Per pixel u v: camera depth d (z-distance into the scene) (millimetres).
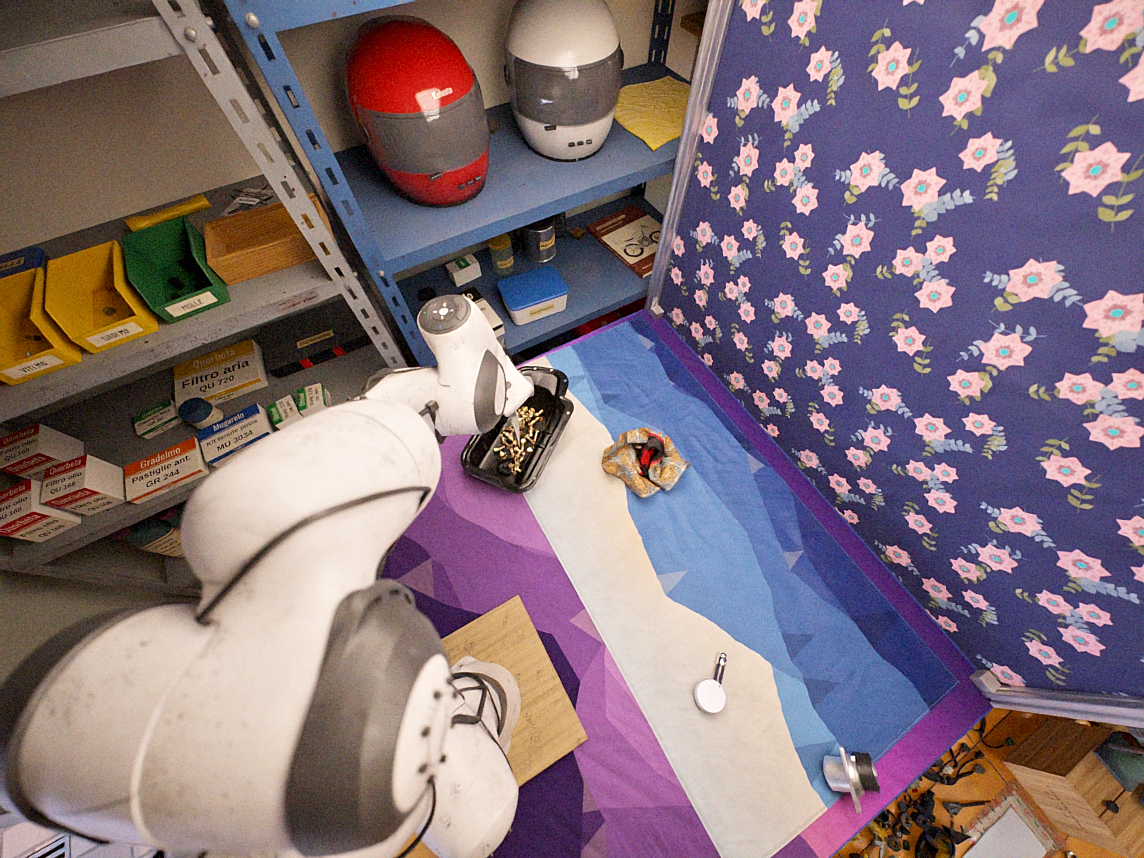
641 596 870
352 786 165
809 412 891
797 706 777
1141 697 571
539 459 935
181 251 762
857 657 813
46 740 170
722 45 685
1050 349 498
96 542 1219
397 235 806
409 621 218
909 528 797
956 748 1465
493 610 845
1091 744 1302
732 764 737
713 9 649
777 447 1029
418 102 679
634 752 748
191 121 796
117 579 1085
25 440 922
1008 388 554
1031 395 535
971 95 459
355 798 165
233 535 198
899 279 614
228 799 163
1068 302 466
